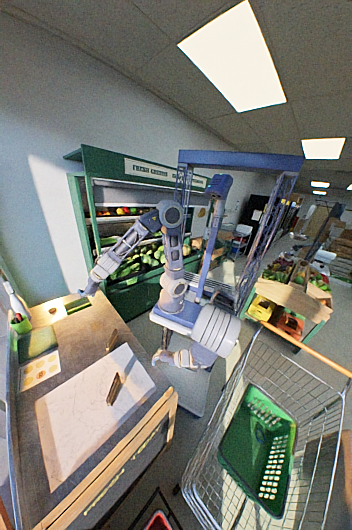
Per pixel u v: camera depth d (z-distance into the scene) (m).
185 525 0.742
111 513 0.619
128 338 0.906
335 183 4.921
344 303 3.037
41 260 1.514
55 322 0.937
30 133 1.090
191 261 2.464
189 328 0.734
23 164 1.138
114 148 1.567
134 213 1.859
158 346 1.764
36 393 0.604
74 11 0.768
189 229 2.685
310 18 0.682
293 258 2.631
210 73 1.208
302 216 10.406
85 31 0.905
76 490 0.371
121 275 1.679
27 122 1.052
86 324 0.956
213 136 2.537
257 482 0.652
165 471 0.930
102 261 0.540
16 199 1.195
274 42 0.862
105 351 0.816
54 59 0.993
